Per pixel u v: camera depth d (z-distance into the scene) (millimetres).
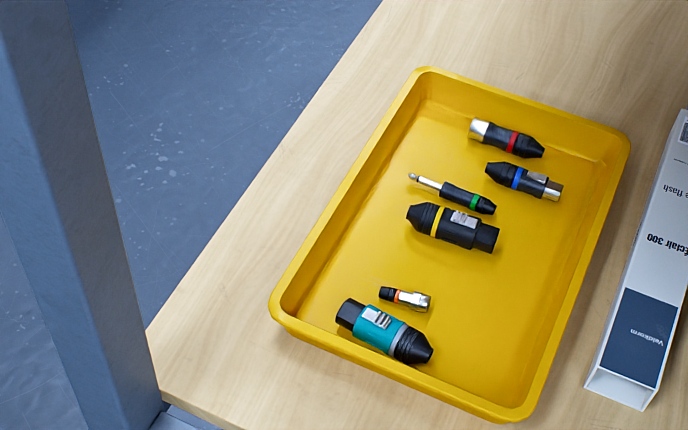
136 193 1031
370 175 756
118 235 487
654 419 642
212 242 722
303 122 809
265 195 755
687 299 708
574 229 743
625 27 913
